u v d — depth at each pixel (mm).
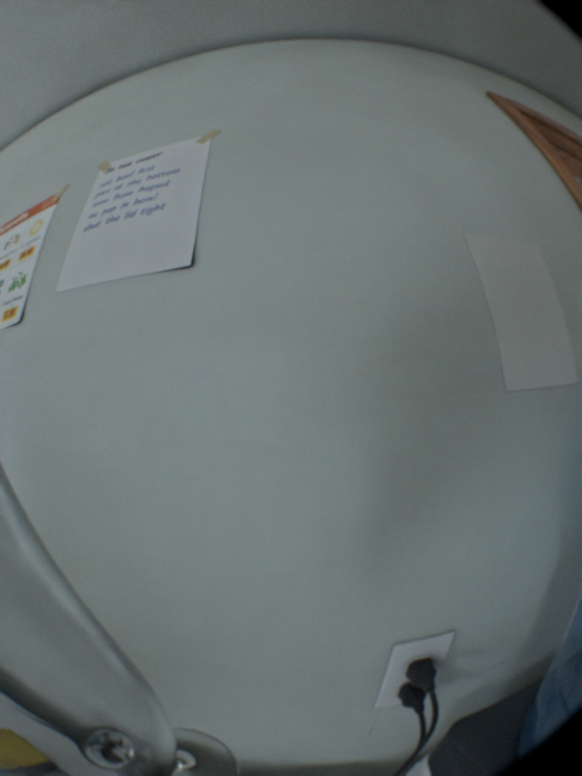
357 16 341
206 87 439
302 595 216
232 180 338
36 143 591
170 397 286
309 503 236
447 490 209
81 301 344
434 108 310
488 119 283
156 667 217
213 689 199
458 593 177
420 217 271
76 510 281
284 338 274
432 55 371
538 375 203
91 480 285
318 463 243
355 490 230
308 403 256
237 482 254
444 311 245
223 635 218
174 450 273
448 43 314
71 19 293
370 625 192
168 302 311
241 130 365
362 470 233
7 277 410
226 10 376
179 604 235
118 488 276
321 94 362
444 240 259
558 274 212
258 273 296
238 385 274
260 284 292
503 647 130
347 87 358
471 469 207
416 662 156
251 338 281
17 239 435
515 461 195
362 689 167
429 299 251
